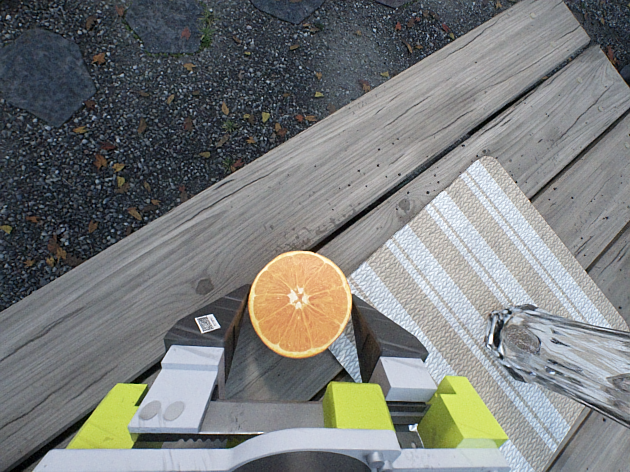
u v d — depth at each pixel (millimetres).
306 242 180
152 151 952
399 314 181
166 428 70
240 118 1027
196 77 1022
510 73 239
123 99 955
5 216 832
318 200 186
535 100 240
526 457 184
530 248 210
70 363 145
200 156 980
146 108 964
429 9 1297
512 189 215
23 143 874
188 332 93
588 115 251
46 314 146
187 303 161
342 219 188
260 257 173
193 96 1008
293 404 85
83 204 883
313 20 1157
